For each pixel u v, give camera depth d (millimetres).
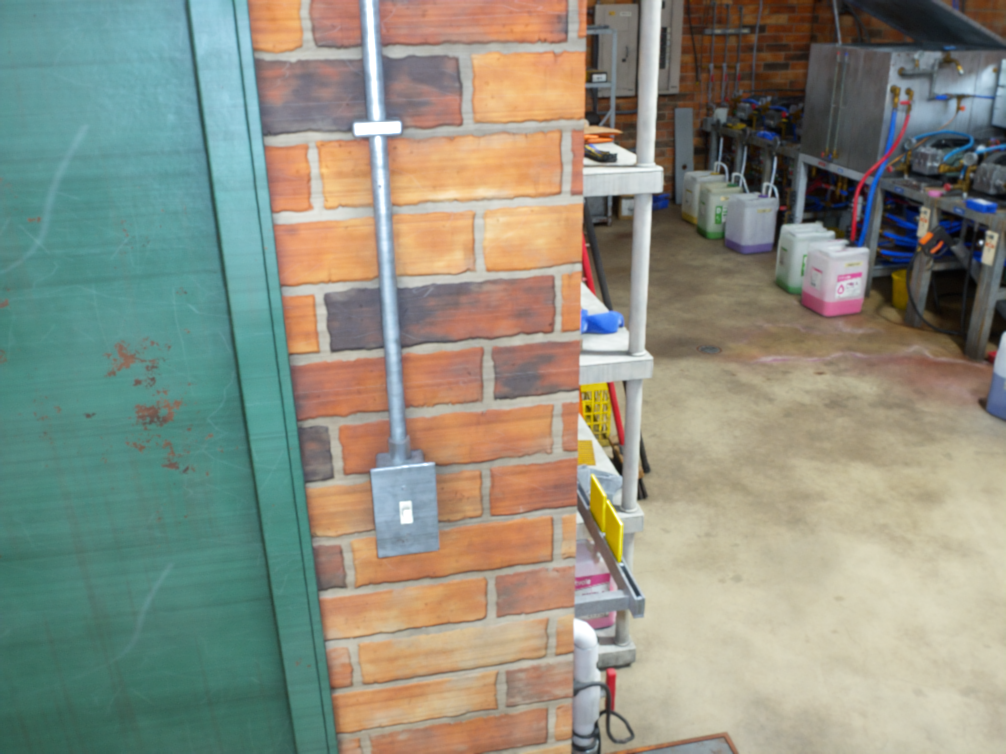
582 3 853
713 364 4407
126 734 1271
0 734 1230
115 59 929
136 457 1109
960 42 5341
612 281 5675
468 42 847
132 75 939
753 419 3842
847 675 2402
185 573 1187
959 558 2881
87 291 1017
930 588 2741
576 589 2417
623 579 1288
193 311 1051
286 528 1001
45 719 1235
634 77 7221
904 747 2165
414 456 990
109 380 1063
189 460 1124
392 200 892
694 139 7634
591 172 1876
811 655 2478
